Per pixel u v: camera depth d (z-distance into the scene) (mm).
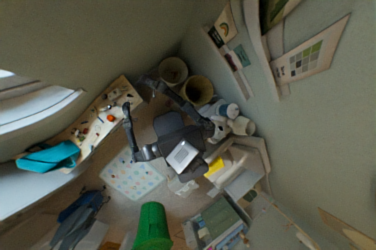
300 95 479
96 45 434
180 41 1015
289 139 716
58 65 416
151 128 1656
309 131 555
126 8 399
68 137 831
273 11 364
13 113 536
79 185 1508
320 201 907
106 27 404
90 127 878
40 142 794
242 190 1378
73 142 853
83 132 841
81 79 531
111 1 364
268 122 852
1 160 794
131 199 1844
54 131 763
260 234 1584
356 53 350
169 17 569
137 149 837
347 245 1154
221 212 2001
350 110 420
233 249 1635
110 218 1833
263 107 800
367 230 829
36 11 319
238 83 767
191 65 1327
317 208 1014
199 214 2297
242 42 542
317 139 554
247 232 1686
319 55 369
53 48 374
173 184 1563
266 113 810
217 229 1715
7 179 775
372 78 363
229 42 615
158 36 691
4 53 355
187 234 2013
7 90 495
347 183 637
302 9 358
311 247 873
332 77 390
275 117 735
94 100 860
